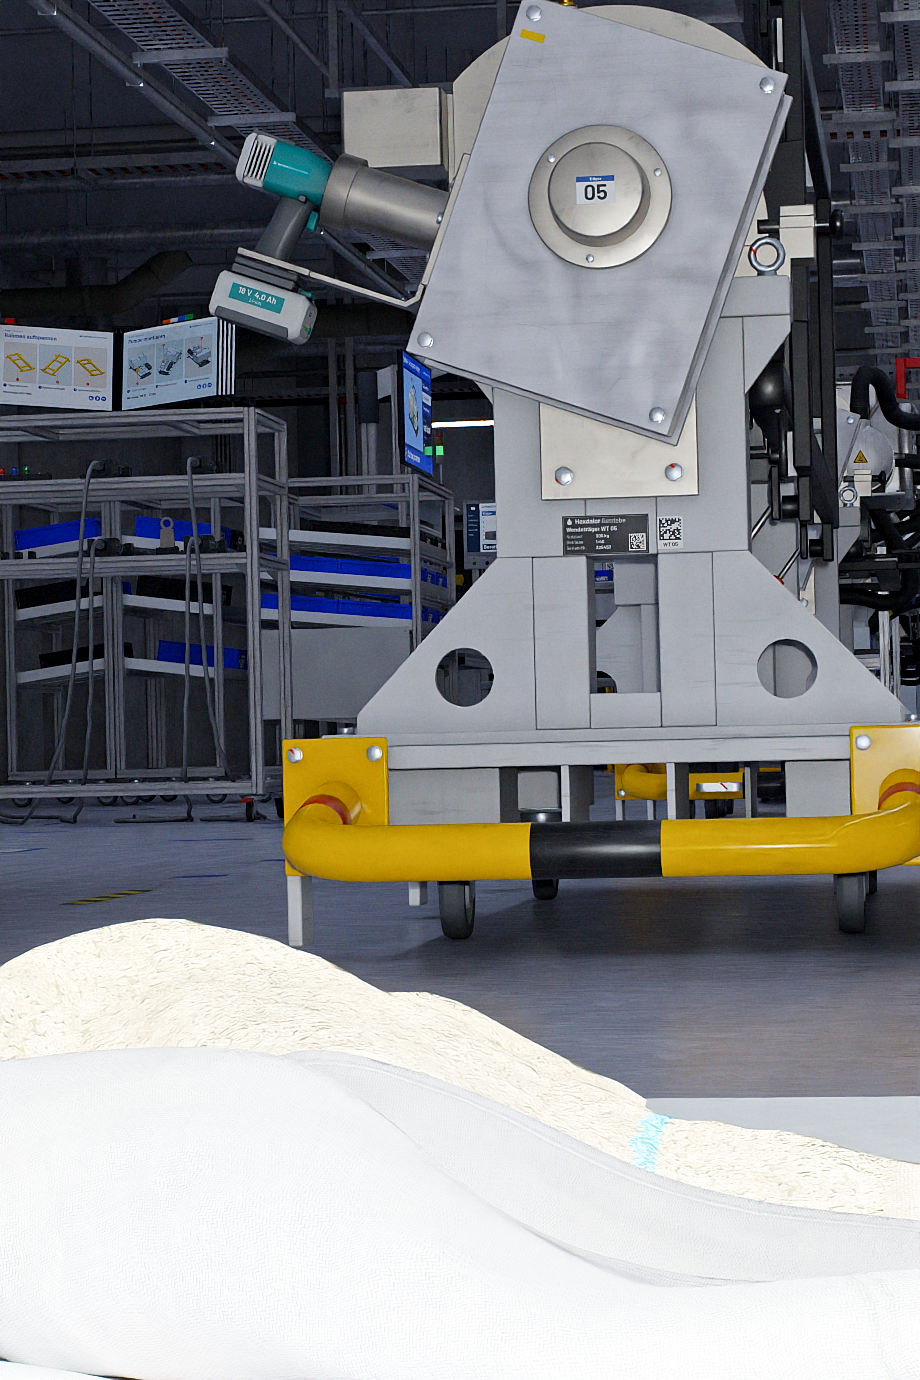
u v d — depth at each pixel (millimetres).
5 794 11834
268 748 31450
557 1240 486
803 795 4371
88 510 16589
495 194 4055
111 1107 424
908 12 13780
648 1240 499
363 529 15608
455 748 4094
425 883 5146
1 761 28058
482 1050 580
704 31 4178
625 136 4021
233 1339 397
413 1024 580
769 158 4152
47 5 13017
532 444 4216
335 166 4121
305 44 15394
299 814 3919
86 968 613
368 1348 384
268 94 15364
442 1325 381
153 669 15691
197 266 29099
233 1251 398
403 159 4193
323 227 18928
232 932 624
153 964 614
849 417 8358
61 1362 415
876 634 13514
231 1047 556
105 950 617
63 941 619
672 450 4179
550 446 4200
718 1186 541
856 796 4012
